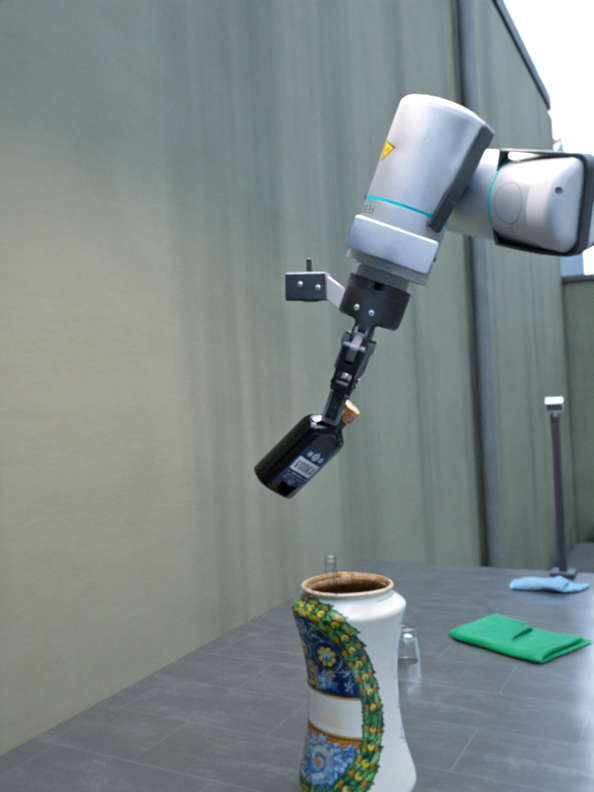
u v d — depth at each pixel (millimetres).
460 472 3459
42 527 1232
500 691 1209
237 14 1874
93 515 1337
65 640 1264
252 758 1025
